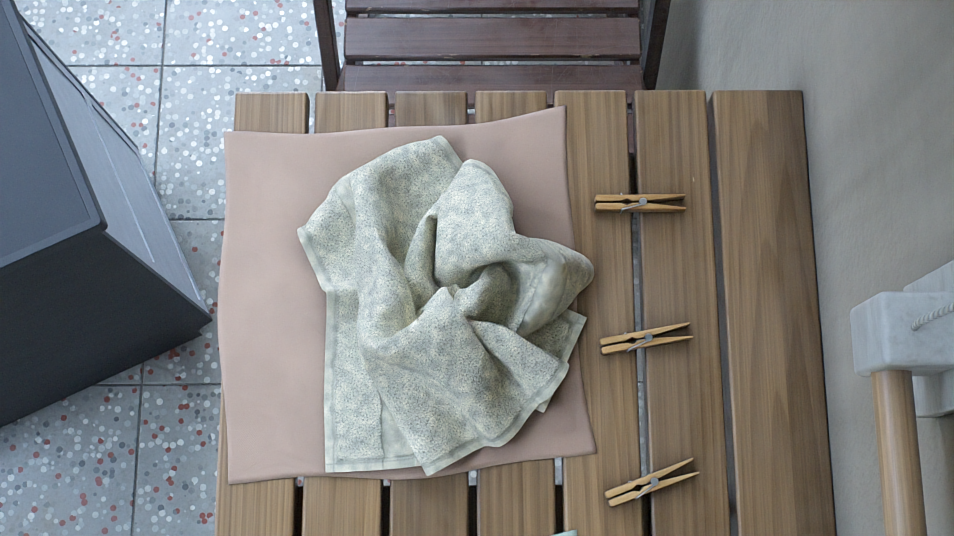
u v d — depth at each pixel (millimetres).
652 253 856
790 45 924
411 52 1204
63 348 1346
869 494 744
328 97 884
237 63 1681
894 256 699
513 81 1198
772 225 862
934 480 639
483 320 829
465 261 808
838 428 807
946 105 621
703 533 808
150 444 1549
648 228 861
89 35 1689
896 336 564
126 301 1292
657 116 882
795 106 885
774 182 870
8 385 1383
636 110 884
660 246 857
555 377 800
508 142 875
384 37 1208
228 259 852
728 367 839
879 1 722
